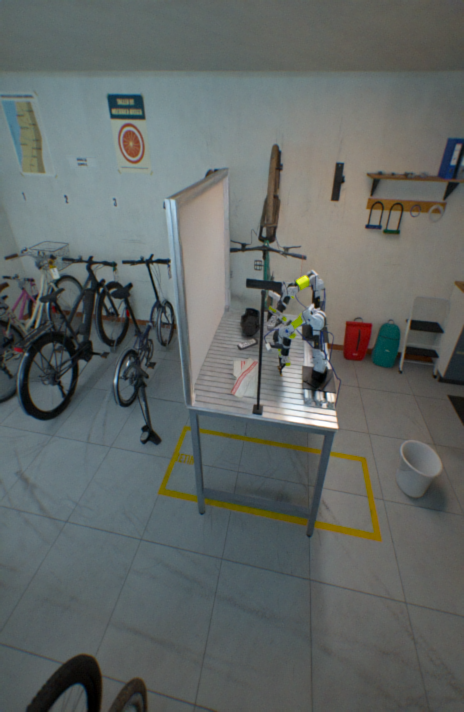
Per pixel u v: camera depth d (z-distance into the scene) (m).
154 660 1.607
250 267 3.606
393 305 3.498
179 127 3.066
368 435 2.814
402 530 2.153
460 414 3.038
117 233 3.720
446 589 1.881
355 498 2.333
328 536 2.112
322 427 1.614
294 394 1.796
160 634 1.690
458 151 2.553
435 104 2.623
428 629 1.729
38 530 2.106
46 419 2.754
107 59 2.368
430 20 1.355
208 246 1.897
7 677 1.548
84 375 3.402
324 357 1.727
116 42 1.859
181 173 3.264
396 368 3.611
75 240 3.871
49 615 1.745
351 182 3.009
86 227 3.760
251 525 2.160
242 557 1.999
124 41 1.831
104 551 2.011
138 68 2.726
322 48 1.880
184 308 1.424
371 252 3.277
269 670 1.586
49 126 3.293
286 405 1.724
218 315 2.360
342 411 3.046
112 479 2.418
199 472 1.987
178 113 3.011
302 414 1.672
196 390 1.807
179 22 1.464
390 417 2.995
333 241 3.297
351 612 1.783
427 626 1.739
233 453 2.631
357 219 3.153
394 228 3.128
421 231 3.094
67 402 3.007
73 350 3.024
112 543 2.050
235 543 2.065
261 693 1.521
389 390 3.304
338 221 3.195
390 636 1.702
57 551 2.006
